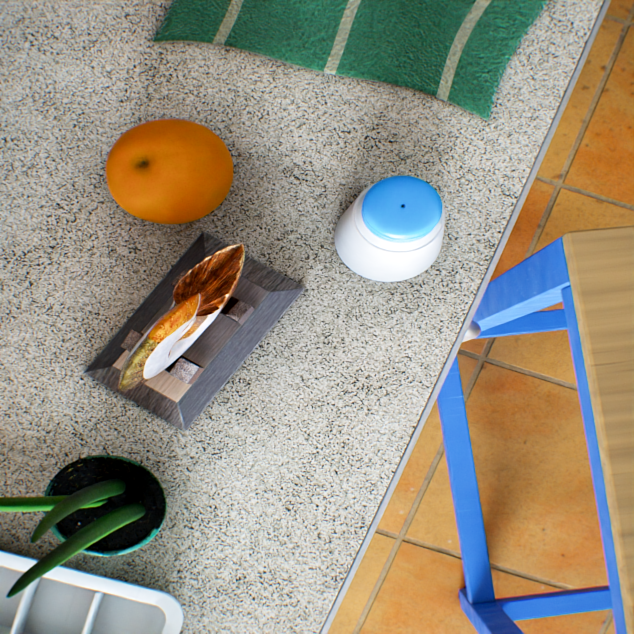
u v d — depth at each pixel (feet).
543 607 4.423
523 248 5.040
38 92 2.103
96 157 2.087
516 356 4.984
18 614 1.904
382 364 2.038
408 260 1.860
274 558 2.000
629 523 1.936
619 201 5.064
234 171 2.081
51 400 2.036
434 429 4.951
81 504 1.470
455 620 4.854
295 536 2.004
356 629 4.860
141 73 2.105
